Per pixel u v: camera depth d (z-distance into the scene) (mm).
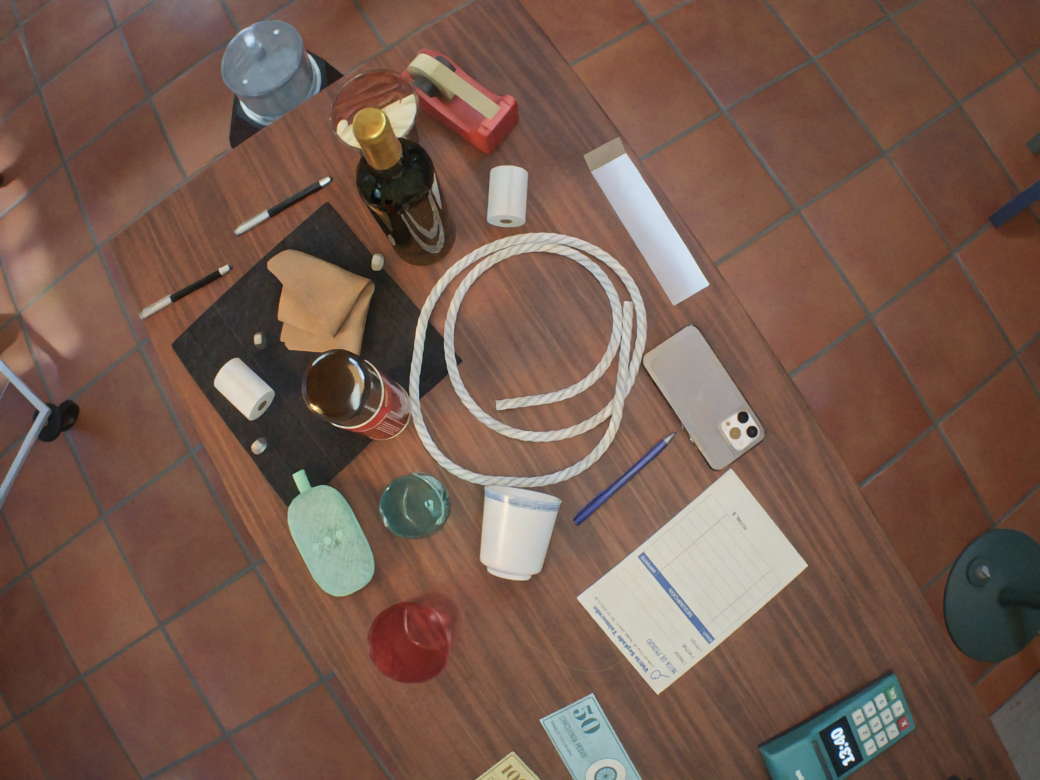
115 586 1769
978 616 1707
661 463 893
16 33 2024
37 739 1700
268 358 912
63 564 1777
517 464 895
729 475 886
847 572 871
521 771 840
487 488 835
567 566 877
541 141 953
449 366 898
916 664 852
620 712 851
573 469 883
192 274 933
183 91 1968
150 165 1936
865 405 1821
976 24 1984
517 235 925
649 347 913
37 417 1687
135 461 1817
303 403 903
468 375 911
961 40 1974
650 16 1984
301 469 892
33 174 1943
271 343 914
